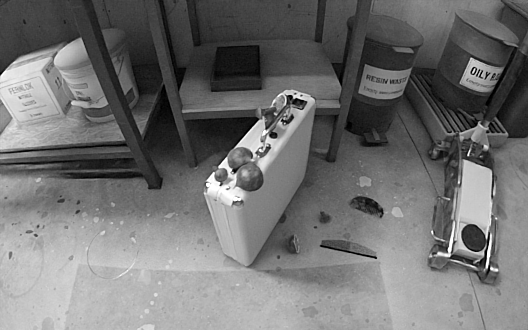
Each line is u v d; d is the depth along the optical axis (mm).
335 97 898
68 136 895
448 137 1060
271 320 710
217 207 589
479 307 675
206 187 563
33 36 1084
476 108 1083
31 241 839
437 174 1035
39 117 940
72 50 813
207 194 567
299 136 738
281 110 629
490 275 681
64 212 931
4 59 1140
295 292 763
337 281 780
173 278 789
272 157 613
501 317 635
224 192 550
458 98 1084
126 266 807
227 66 991
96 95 843
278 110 683
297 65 1033
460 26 931
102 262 811
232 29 1199
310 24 1190
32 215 914
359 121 1130
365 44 895
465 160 885
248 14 1147
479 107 1081
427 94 1217
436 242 841
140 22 1131
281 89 927
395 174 1040
